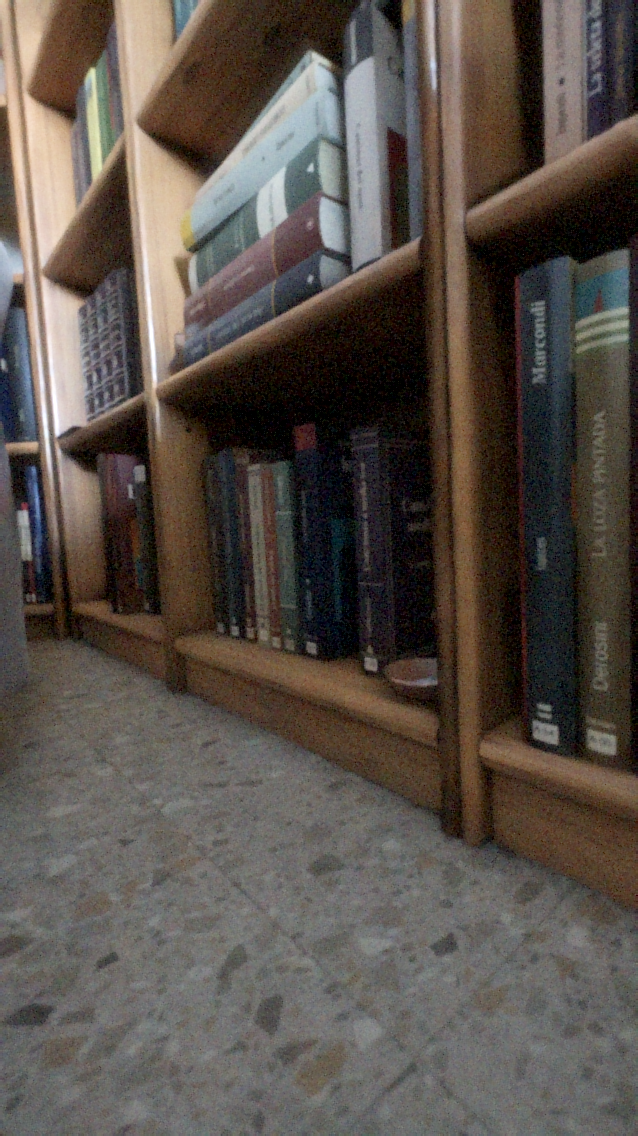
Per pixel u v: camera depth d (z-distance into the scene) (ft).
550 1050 0.728
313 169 1.491
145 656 2.728
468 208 1.062
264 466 1.988
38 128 3.344
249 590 2.110
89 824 1.346
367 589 1.597
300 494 1.807
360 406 2.498
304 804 1.388
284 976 0.868
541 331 0.981
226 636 2.284
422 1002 0.809
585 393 0.950
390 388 2.226
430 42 1.072
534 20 1.202
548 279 0.964
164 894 1.076
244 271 1.762
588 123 1.013
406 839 1.217
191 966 0.897
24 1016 0.820
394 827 1.266
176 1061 0.739
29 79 3.203
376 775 1.467
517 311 1.024
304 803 1.393
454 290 1.077
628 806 0.915
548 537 1.007
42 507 3.653
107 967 0.903
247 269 1.748
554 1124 0.640
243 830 1.285
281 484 1.869
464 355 1.081
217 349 1.947
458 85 1.038
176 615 2.336
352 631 1.878
